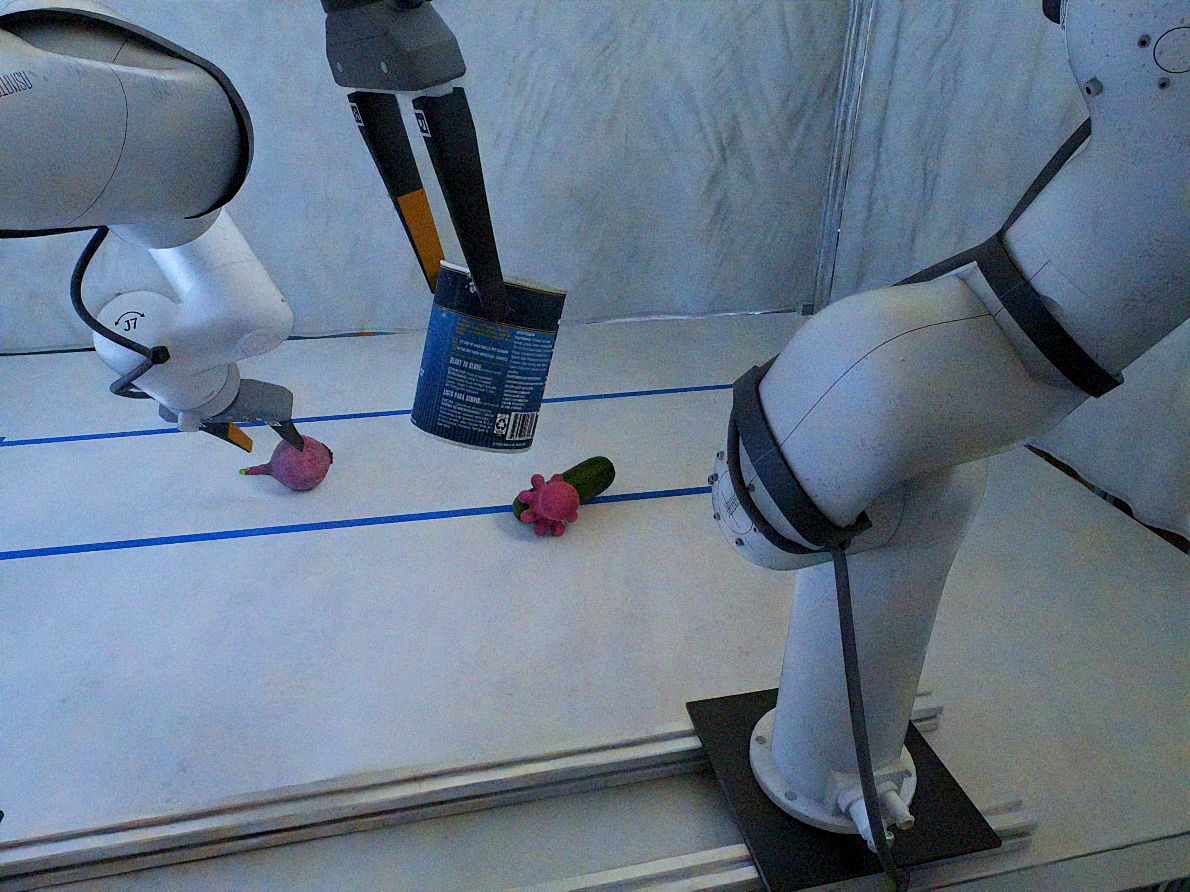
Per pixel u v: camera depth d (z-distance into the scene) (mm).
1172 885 623
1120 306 350
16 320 1489
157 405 1322
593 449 1214
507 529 1017
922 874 611
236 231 733
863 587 533
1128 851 635
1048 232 360
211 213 585
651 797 667
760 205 1710
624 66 1540
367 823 631
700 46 1547
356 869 606
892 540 500
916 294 390
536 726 733
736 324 1739
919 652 555
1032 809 664
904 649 543
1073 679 799
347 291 1610
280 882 596
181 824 602
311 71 1431
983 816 627
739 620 869
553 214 1616
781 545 453
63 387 1378
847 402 386
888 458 383
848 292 1749
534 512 984
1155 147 288
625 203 1655
